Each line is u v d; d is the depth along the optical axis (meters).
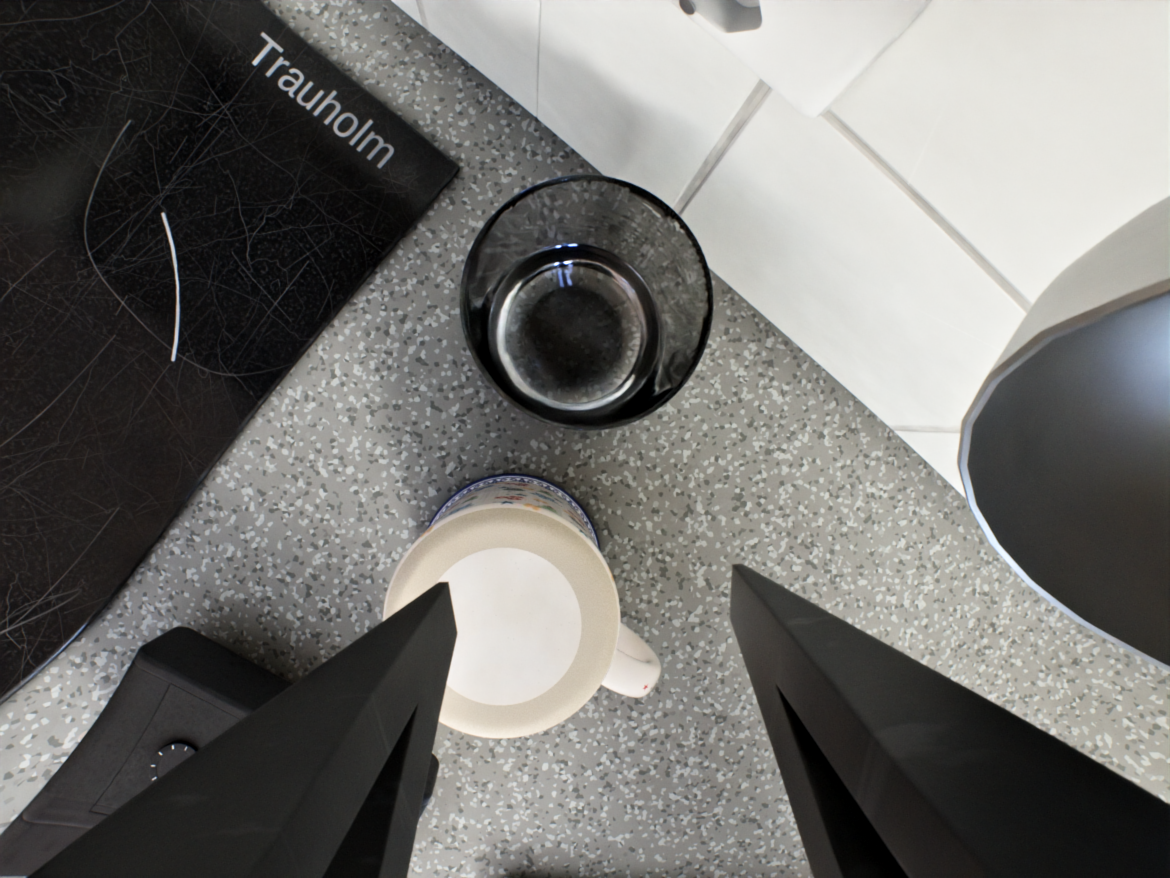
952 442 0.272
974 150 0.136
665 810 0.306
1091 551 0.087
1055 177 0.129
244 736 0.060
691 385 0.302
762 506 0.306
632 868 0.306
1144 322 0.077
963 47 0.120
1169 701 0.325
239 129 0.277
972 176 0.143
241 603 0.288
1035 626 0.320
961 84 0.126
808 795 0.072
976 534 0.315
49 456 0.274
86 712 0.284
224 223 0.278
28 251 0.272
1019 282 0.160
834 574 0.310
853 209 0.187
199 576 0.286
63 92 0.272
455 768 0.298
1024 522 0.086
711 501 0.304
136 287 0.275
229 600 0.287
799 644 0.072
